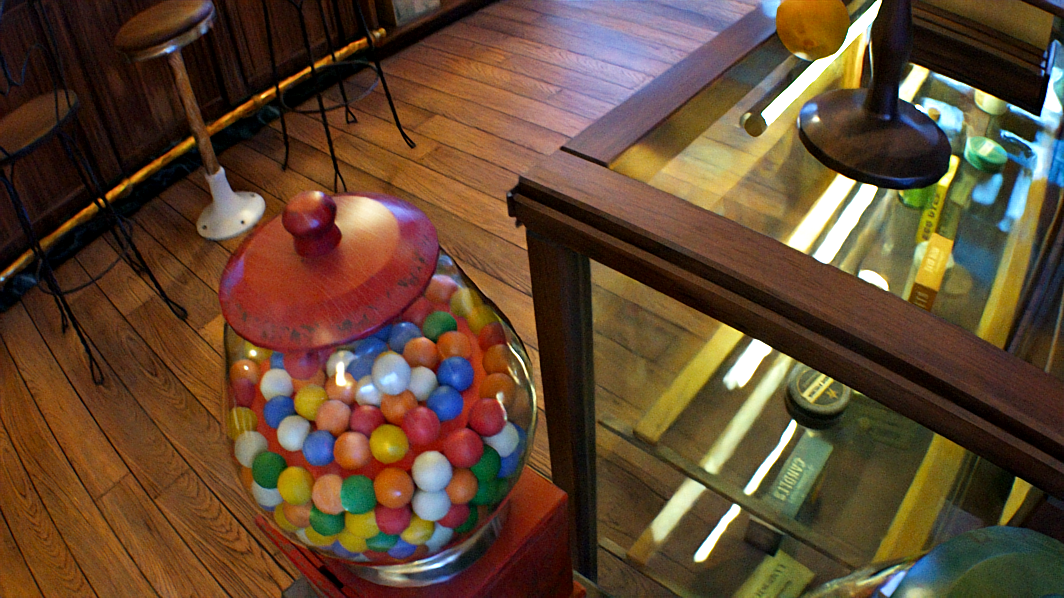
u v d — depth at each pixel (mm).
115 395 1909
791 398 715
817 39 624
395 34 3118
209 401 1865
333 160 2400
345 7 2924
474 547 463
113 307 2186
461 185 2422
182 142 2454
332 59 2543
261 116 2853
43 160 2187
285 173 2606
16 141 1547
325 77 3015
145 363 1989
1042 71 562
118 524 1597
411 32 3233
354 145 2682
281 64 2823
